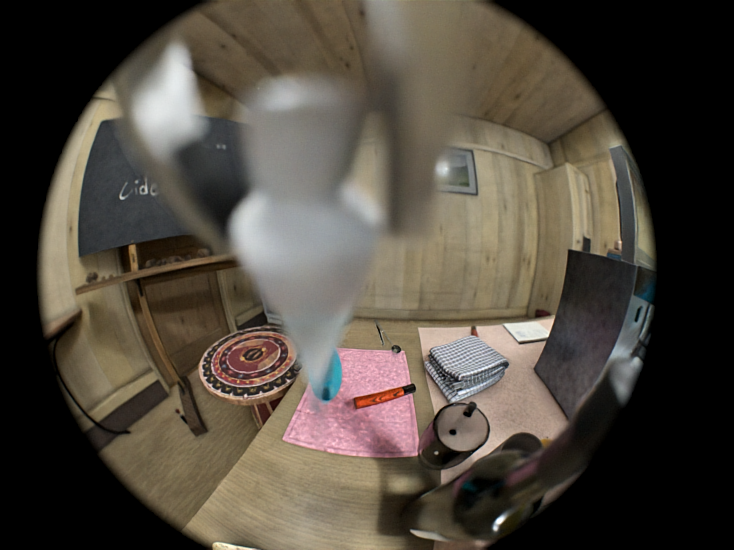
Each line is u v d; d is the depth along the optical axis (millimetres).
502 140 1258
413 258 1949
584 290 120
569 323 154
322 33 439
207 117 600
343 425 241
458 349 349
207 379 407
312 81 1060
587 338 90
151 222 535
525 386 212
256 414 553
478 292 1819
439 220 1780
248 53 482
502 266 1666
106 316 323
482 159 1442
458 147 1494
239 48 384
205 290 1305
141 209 463
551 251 1164
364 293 2182
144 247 686
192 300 1153
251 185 1026
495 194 1506
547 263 1251
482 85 699
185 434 430
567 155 642
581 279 131
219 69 527
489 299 1792
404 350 472
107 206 255
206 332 1273
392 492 104
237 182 938
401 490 105
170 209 620
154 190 504
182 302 1046
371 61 790
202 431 496
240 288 1683
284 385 455
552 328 208
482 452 123
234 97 1007
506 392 226
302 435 215
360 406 273
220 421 645
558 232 1002
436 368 336
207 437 491
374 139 1712
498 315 1775
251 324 1793
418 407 269
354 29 405
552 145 848
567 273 175
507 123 1086
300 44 536
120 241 378
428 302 2010
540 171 1063
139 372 478
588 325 95
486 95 814
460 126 1396
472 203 1625
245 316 1678
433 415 240
